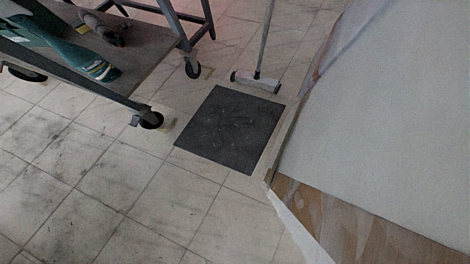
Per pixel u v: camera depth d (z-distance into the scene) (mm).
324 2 1046
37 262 583
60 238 608
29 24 308
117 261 570
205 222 600
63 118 818
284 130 595
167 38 577
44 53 585
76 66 412
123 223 615
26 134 794
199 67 815
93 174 696
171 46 565
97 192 666
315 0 1059
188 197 637
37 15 545
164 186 659
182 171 678
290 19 1003
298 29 965
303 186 220
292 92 796
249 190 634
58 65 316
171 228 599
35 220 638
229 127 739
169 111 796
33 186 691
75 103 850
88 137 767
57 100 864
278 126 731
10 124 822
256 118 749
